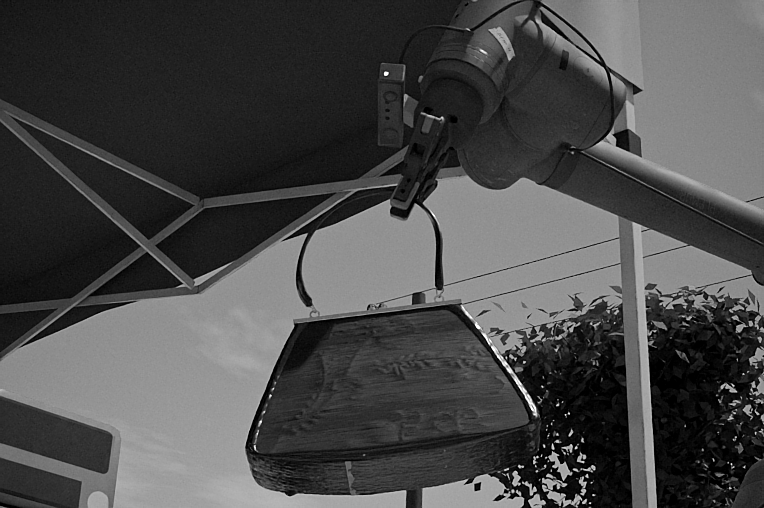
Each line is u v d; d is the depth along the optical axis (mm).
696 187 1852
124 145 3265
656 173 1824
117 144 3269
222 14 2880
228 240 3236
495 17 1606
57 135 3010
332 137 3082
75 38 3039
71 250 3668
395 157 2891
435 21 2761
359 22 2808
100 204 3036
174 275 3160
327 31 2846
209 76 3019
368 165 2986
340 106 3000
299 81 2968
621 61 2487
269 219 3146
